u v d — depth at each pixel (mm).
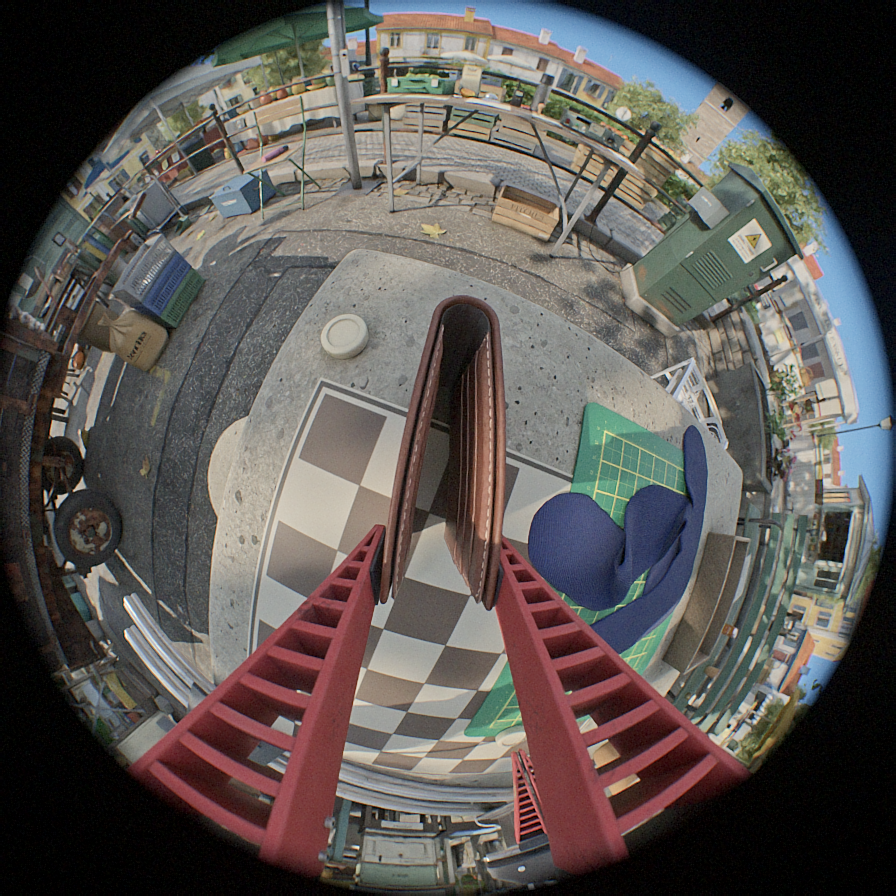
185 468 769
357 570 62
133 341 556
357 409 155
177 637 591
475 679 136
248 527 137
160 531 694
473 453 87
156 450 747
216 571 127
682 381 540
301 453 148
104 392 683
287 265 948
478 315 79
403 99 308
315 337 159
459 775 108
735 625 498
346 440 152
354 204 1050
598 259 1186
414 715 125
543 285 1065
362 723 118
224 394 837
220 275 905
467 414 98
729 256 384
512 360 171
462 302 76
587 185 1266
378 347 162
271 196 1024
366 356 161
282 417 150
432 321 72
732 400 870
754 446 663
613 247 1191
